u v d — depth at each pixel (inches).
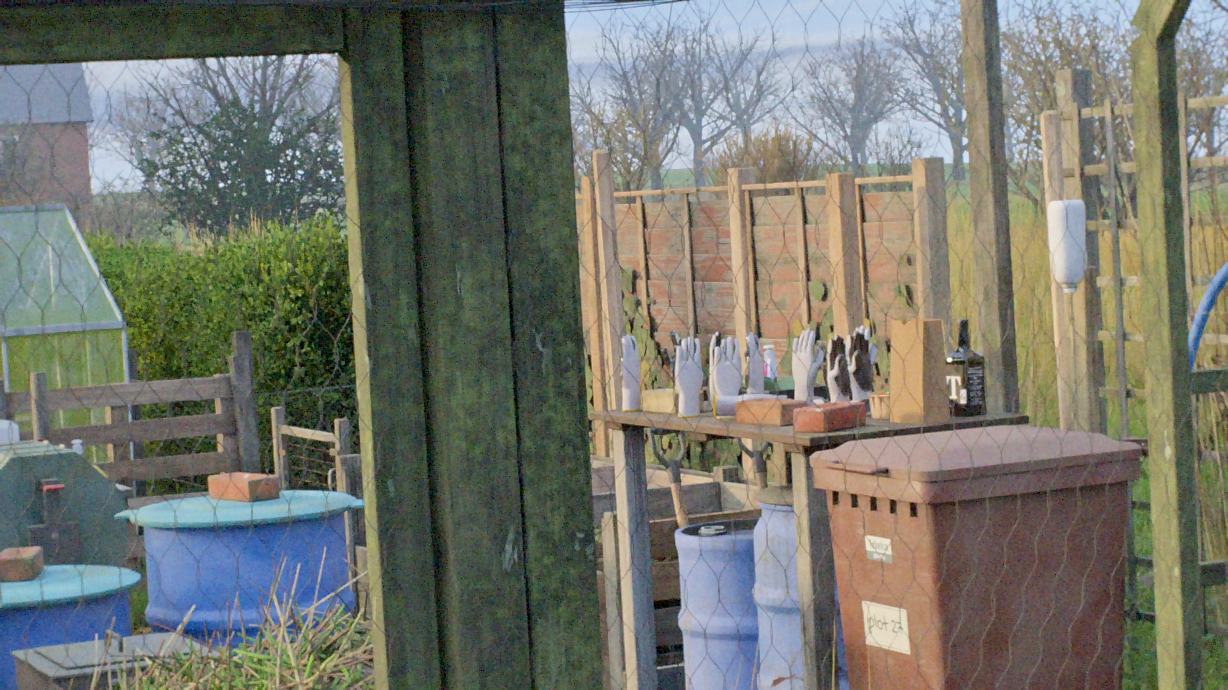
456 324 86.19
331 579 292.17
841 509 271.60
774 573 299.47
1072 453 261.36
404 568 86.92
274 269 539.81
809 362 319.00
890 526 263.22
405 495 86.86
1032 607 261.64
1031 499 260.70
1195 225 289.51
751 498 389.46
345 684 202.06
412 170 87.32
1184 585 199.73
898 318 341.01
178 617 288.26
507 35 86.61
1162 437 200.38
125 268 688.41
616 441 329.78
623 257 443.18
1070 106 308.87
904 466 257.92
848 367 309.00
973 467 256.34
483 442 86.65
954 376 297.22
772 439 290.89
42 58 82.10
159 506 296.21
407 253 86.66
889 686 267.26
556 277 87.49
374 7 84.13
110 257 738.30
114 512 362.40
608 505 390.63
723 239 410.59
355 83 85.83
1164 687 202.48
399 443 86.73
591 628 88.31
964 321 297.21
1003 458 258.41
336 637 217.76
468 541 86.55
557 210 87.44
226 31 84.26
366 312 86.21
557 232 87.46
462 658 86.60
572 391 87.82
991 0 314.89
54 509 355.57
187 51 83.81
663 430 357.55
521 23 86.78
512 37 86.68
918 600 260.14
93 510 361.19
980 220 316.39
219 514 286.41
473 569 86.64
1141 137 200.08
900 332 293.55
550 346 87.48
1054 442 263.19
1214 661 373.17
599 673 88.29
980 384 297.37
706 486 397.26
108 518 362.08
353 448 528.62
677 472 356.38
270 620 209.20
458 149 86.05
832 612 289.28
